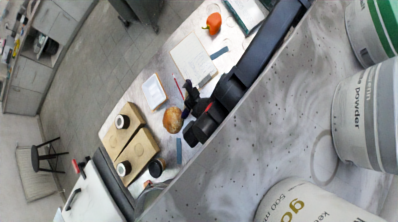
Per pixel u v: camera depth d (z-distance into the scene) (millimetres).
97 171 668
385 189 98
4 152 743
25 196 874
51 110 1739
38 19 1015
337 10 125
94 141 1632
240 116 124
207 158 123
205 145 125
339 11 125
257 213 109
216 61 703
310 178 115
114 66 1687
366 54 101
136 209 483
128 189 682
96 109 1662
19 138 1129
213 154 123
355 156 85
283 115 122
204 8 729
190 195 122
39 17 1016
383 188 99
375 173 104
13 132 1028
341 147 103
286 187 99
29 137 1360
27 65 1137
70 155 1647
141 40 1686
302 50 125
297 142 119
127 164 600
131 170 625
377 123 57
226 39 708
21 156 1023
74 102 1701
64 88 1740
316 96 120
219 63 701
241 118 124
